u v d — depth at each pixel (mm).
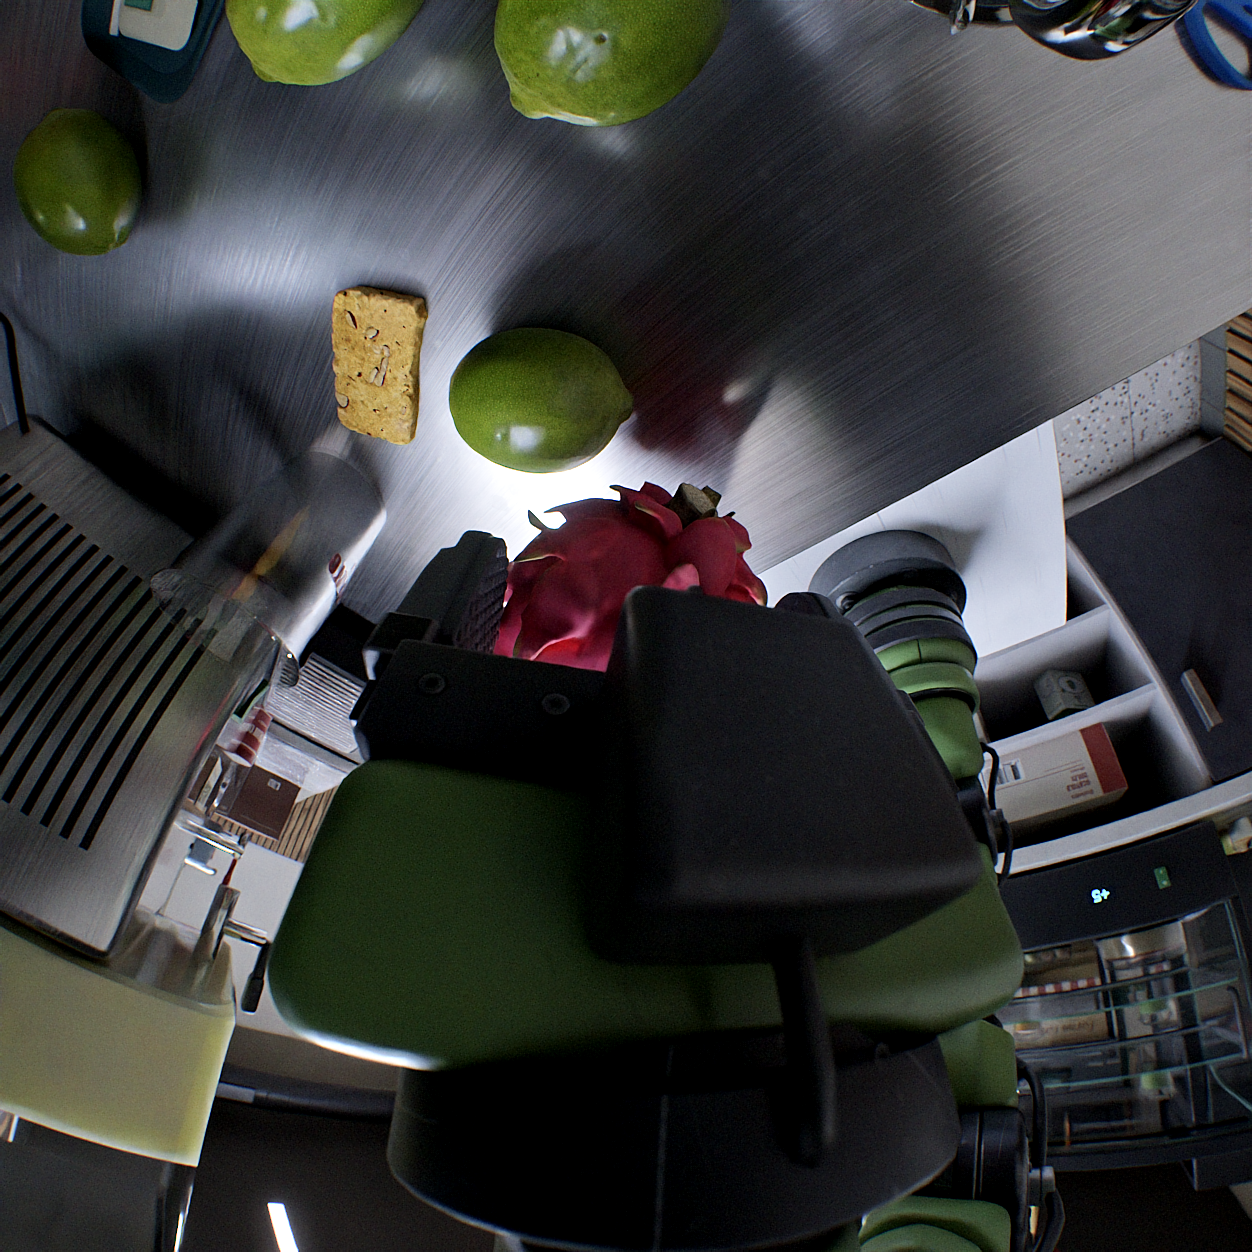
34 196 56
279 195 115
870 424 171
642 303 149
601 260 138
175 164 94
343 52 62
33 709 146
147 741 196
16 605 150
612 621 115
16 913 100
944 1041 129
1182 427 702
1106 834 554
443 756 52
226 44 63
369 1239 863
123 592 209
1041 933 581
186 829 262
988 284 115
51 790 141
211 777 286
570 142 107
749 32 73
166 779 197
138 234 114
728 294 142
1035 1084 95
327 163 108
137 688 201
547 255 138
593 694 64
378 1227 962
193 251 127
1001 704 1112
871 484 193
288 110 89
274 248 132
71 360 161
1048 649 904
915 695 333
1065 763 745
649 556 121
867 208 109
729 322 150
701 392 174
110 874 150
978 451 167
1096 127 60
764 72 82
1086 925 523
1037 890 635
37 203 59
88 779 160
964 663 339
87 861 143
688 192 116
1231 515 539
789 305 141
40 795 135
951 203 99
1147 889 467
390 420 189
